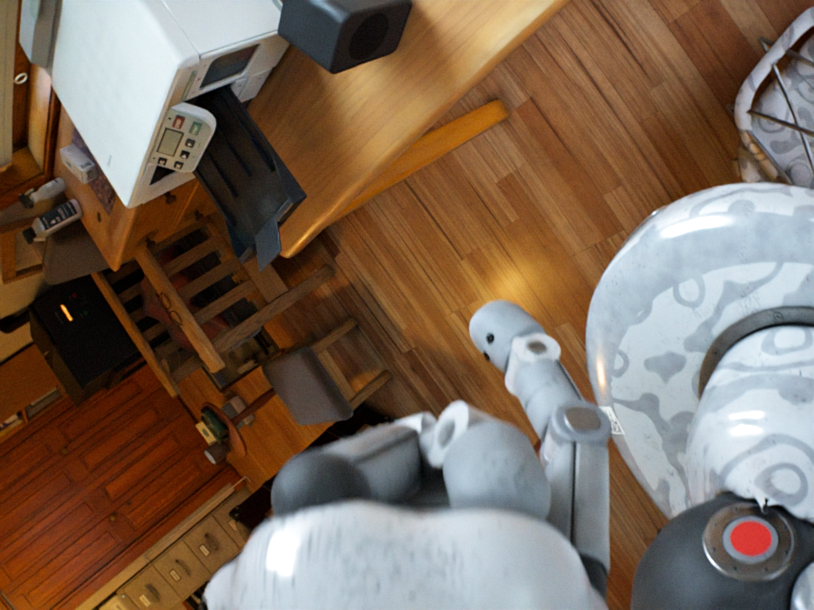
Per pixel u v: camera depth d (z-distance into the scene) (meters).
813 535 0.247
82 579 3.753
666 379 0.448
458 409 0.142
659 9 1.141
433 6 0.651
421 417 0.160
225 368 3.593
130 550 3.972
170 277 2.145
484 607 0.093
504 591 0.094
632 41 1.220
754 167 0.950
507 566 0.097
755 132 0.919
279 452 3.768
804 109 0.839
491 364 2.064
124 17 0.696
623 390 0.484
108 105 0.842
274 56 0.822
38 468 3.846
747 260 0.362
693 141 1.249
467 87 0.689
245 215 0.952
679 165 1.300
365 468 0.121
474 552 0.098
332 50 0.621
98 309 2.754
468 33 0.643
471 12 0.626
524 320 0.206
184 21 0.689
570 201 1.545
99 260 2.231
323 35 0.617
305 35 0.633
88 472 4.039
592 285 1.634
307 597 0.093
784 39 0.794
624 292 0.442
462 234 1.848
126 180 0.924
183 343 2.519
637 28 1.196
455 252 1.906
